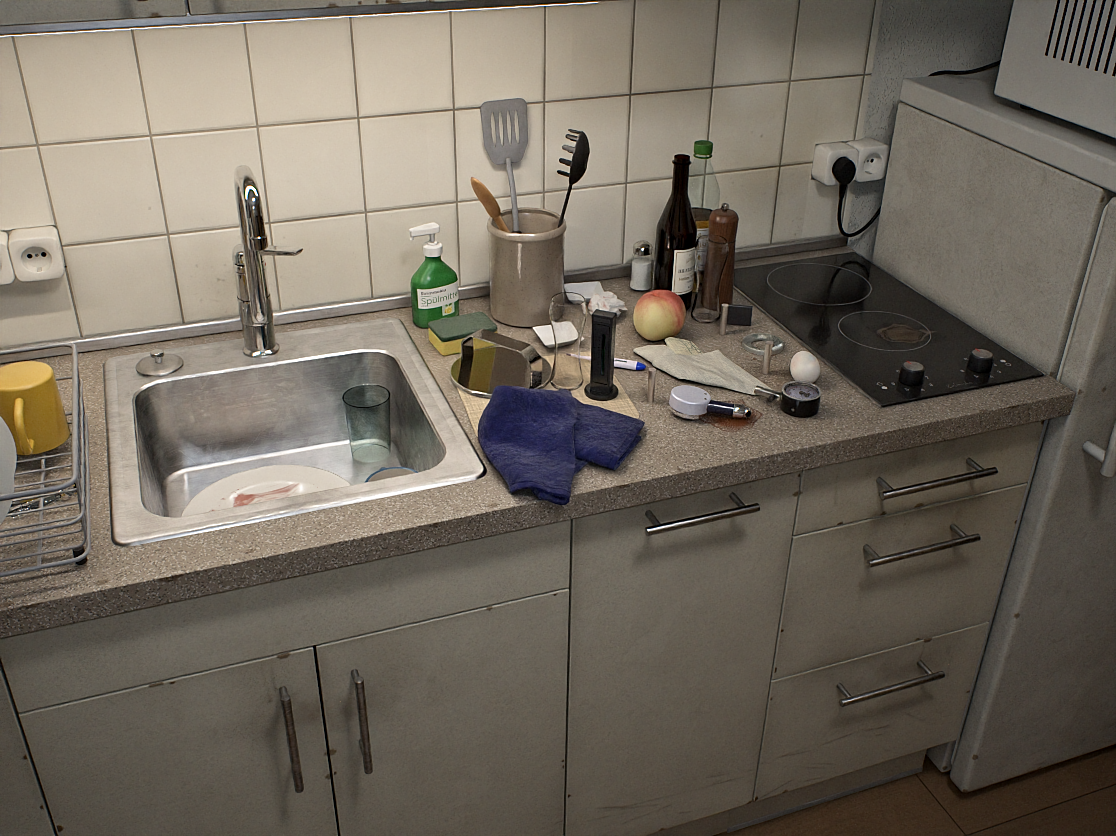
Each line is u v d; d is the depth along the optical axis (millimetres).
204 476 1688
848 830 2068
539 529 1458
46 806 1402
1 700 1297
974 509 1753
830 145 1997
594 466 1453
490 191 1823
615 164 1879
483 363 1671
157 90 1570
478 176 1803
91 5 1203
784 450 1493
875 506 1668
